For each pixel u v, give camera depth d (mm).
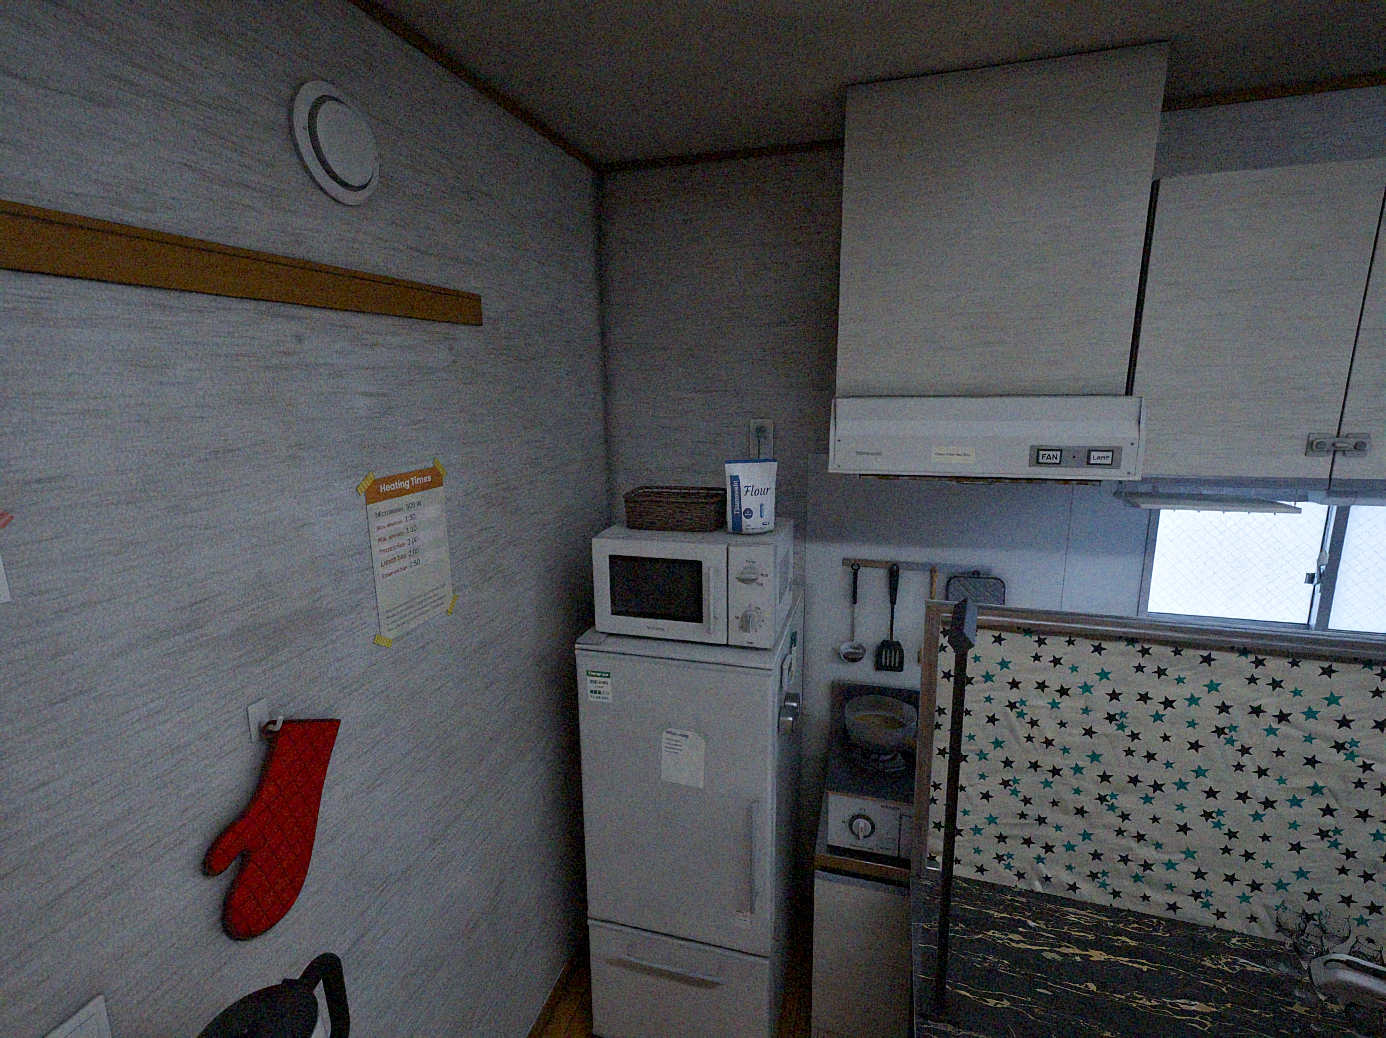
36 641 727
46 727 739
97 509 775
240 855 969
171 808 872
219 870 913
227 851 916
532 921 1818
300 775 1021
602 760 1657
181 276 844
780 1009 1894
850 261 1534
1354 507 1738
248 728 970
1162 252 1371
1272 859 1295
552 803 1898
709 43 1278
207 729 911
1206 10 1206
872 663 2061
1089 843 1387
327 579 1092
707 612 1560
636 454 2142
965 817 1451
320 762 1056
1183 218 1351
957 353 1510
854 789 1633
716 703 1540
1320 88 1520
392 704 1252
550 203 1738
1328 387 1342
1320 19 1253
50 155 722
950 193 1453
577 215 1887
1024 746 1386
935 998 1175
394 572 1238
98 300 768
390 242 1196
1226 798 1296
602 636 1634
